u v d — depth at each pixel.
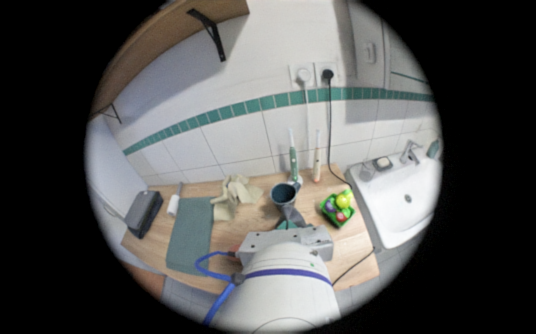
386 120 0.427
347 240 0.303
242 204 0.518
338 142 0.514
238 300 0.054
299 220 0.271
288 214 0.257
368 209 0.391
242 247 0.163
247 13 0.236
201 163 0.595
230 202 0.457
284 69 0.362
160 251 0.355
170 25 0.154
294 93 0.403
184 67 0.340
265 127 0.483
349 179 0.584
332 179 0.511
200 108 0.441
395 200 0.454
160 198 0.593
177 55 0.307
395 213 0.404
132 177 0.615
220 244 0.388
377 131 0.467
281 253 0.103
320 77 0.362
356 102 0.401
